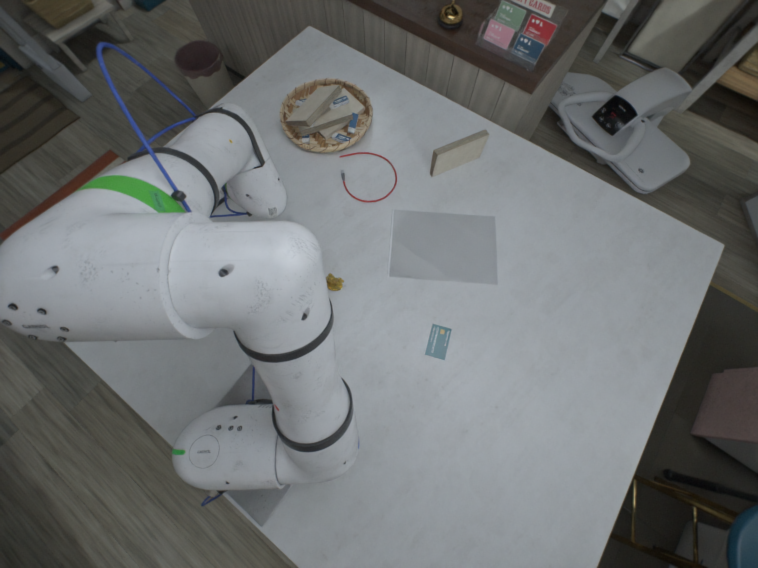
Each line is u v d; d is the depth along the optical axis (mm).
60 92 2208
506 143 1090
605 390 823
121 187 348
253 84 1171
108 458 1463
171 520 1385
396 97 1156
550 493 745
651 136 1906
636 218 996
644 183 1792
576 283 921
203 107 2174
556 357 850
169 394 810
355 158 1063
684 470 1468
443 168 1023
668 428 1527
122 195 340
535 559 703
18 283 265
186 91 2221
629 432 791
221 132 549
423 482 751
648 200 1957
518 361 846
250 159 643
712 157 2071
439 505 735
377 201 1008
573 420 799
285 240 288
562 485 751
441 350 853
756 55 1885
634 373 838
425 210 998
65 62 2305
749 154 2082
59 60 2311
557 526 724
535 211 1001
